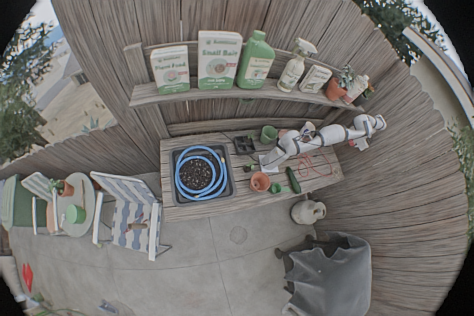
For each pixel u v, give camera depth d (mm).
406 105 438
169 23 300
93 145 757
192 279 1226
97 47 258
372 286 618
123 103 562
